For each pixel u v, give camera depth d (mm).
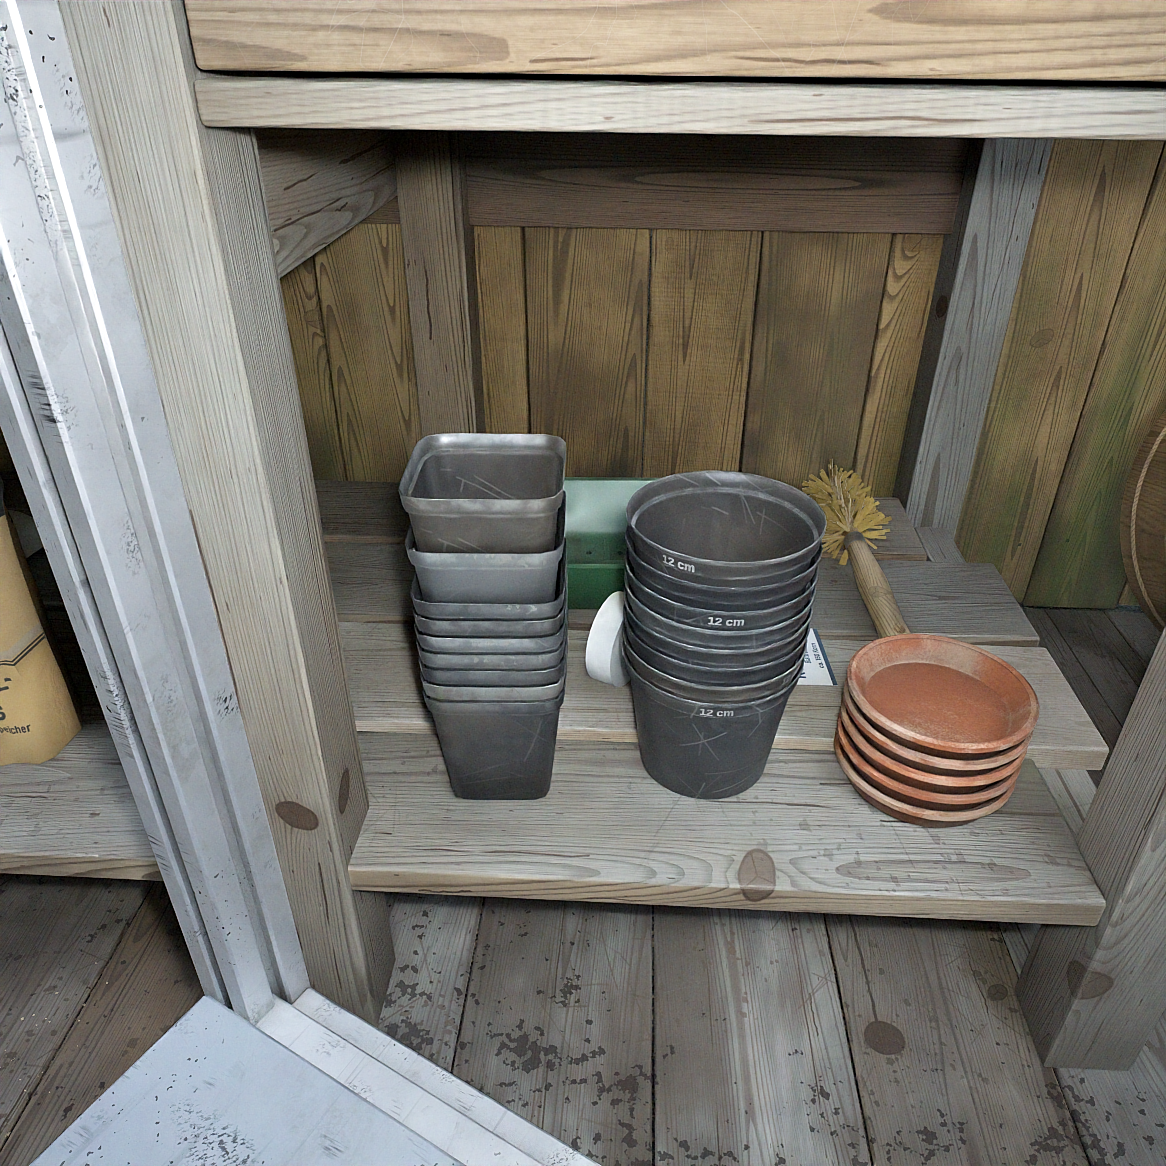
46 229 294
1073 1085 619
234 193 377
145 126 343
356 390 1017
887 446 1019
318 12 322
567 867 567
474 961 696
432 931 718
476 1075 621
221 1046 377
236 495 424
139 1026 649
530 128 340
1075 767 673
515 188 867
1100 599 1109
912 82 457
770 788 626
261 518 430
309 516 478
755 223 873
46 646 630
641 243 918
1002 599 833
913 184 847
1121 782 541
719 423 1015
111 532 336
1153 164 857
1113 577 1092
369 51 327
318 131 640
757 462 1038
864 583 801
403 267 943
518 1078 619
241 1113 354
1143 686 522
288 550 450
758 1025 653
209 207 358
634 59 324
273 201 566
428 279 885
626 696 710
